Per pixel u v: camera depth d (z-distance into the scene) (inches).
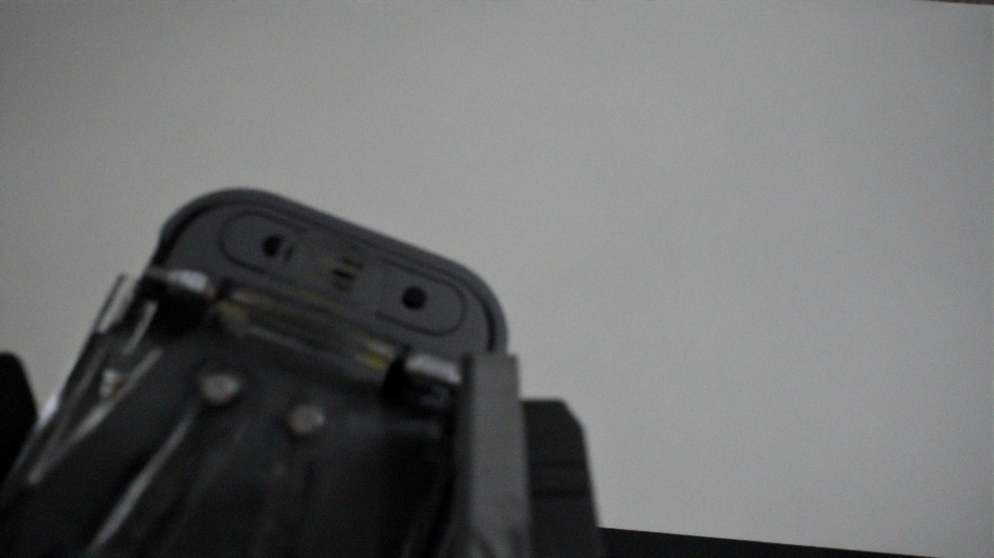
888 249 17.55
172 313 4.14
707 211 18.00
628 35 20.67
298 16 20.91
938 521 14.69
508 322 16.61
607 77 19.95
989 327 16.64
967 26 20.92
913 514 14.75
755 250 17.51
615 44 20.51
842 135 19.10
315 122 19.18
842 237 17.69
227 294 3.91
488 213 17.93
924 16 21.09
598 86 19.80
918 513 14.75
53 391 15.79
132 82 19.75
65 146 18.76
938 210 18.07
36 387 15.83
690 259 17.39
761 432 15.49
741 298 16.93
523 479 3.02
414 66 20.08
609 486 14.95
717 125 19.23
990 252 17.53
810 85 19.87
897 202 18.16
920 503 14.84
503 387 3.49
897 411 15.72
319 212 4.55
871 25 20.91
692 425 15.55
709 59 20.28
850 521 14.67
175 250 4.27
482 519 2.85
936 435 15.49
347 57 20.21
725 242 17.61
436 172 18.48
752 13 21.09
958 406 15.78
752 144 18.95
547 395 15.83
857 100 19.65
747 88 19.81
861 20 21.00
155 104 19.41
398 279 4.48
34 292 16.87
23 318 16.57
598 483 14.98
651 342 16.41
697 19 20.97
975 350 16.38
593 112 19.39
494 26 20.79
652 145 18.91
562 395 15.83
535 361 16.18
